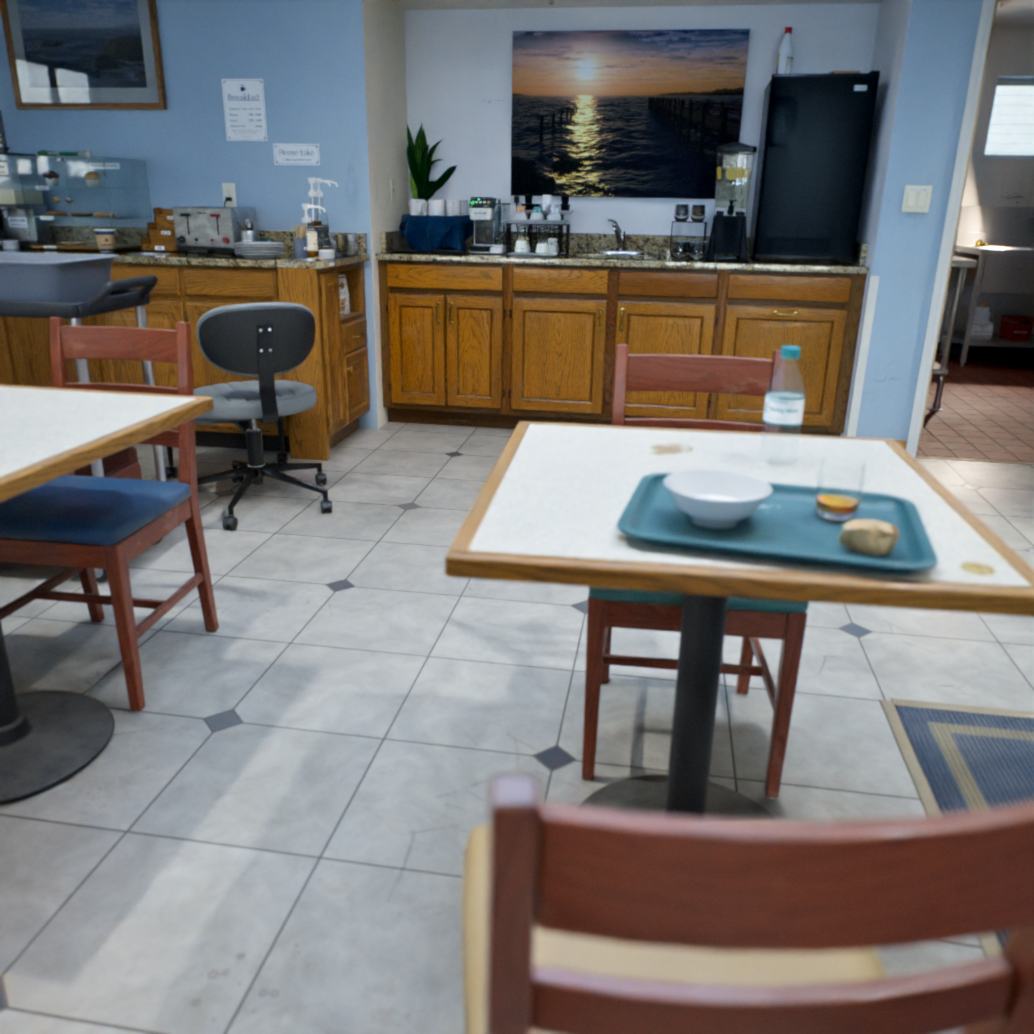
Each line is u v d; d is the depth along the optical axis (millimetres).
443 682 2292
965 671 2393
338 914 1546
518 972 550
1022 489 3953
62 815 1779
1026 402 5731
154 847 1696
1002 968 590
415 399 4772
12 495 1423
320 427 4144
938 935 526
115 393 2037
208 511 3497
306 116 4306
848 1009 567
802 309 4295
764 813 1791
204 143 4430
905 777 1944
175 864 1654
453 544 1181
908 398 4282
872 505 1345
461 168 4937
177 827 1751
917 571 1122
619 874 508
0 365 4332
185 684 2261
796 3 4395
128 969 1429
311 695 2222
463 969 877
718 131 4629
